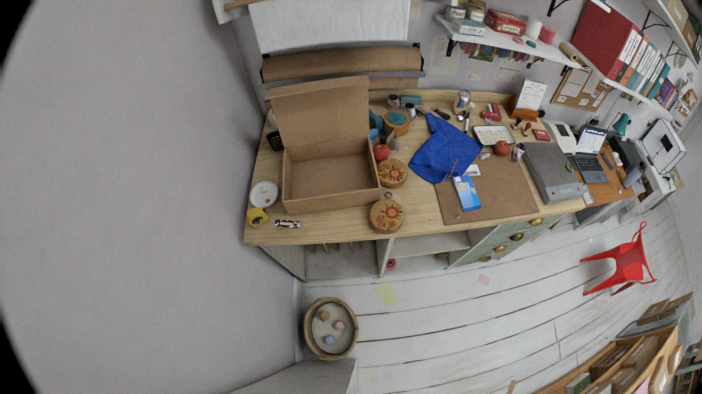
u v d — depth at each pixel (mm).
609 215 1491
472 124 1014
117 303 231
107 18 160
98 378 114
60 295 108
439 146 934
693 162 1057
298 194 828
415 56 795
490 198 815
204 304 512
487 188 836
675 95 513
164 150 421
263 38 594
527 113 1020
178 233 460
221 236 670
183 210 490
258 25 553
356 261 1522
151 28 296
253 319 788
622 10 443
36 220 87
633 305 1178
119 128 274
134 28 245
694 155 1012
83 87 164
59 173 138
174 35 385
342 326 1221
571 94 1023
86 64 155
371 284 1529
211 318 527
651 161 1170
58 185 137
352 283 1533
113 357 172
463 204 792
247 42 770
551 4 599
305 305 1453
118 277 250
